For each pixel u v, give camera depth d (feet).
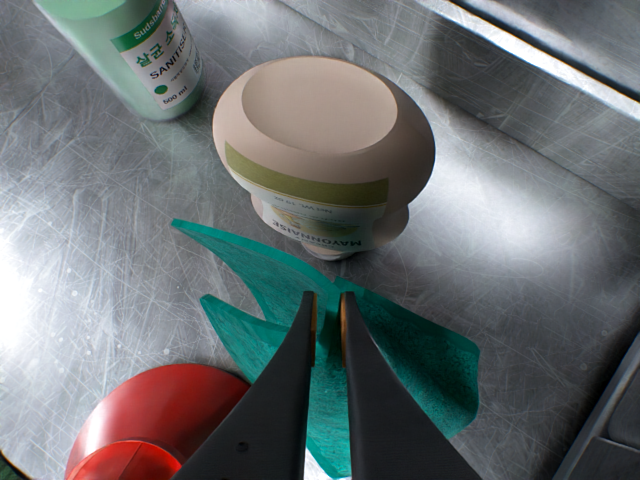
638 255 1.083
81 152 1.241
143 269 1.154
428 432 0.311
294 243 1.144
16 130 1.269
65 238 1.187
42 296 1.155
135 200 1.199
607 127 0.944
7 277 1.173
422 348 1.044
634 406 0.847
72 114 1.270
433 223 1.133
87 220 1.195
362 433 0.311
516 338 1.058
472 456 1.007
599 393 1.020
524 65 0.943
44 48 1.325
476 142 1.174
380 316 1.076
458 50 1.025
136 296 1.139
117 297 1.142
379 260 1.120
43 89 1.296
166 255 1.159
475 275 1.097
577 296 1.071
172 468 0.777
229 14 1.312
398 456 0.290
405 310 1.075
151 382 0.989
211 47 1.290
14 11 1.362
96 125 1.257
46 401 1.095
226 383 1.008
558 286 1.079
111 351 1.112
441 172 1.162
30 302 1.154
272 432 0.311
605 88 0.904
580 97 0.922
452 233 1.124
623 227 1.100
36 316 1.144
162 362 1.098
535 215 1.121
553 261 1.093
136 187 1.207
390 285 1.105
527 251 1.102
